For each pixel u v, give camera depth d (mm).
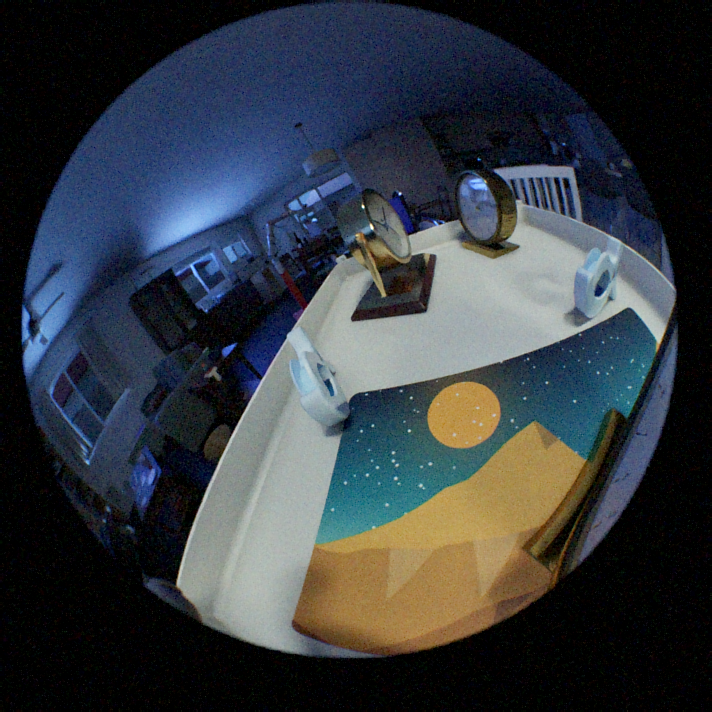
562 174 436
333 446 131
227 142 1249
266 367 2095
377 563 52
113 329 1577
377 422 130
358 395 159
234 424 1519
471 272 223
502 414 89
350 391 169
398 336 197
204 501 78
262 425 152
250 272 4762
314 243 1995
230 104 698
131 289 1944
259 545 74
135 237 1417
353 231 206
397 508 77
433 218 1268
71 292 604
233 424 1506
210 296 3536
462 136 2492
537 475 50
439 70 722
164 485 670
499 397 98
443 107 1904
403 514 73
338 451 124
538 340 108
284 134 1741
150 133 378
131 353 1840
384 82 1065
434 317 193
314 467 121
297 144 2234
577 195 435
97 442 792
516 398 90
